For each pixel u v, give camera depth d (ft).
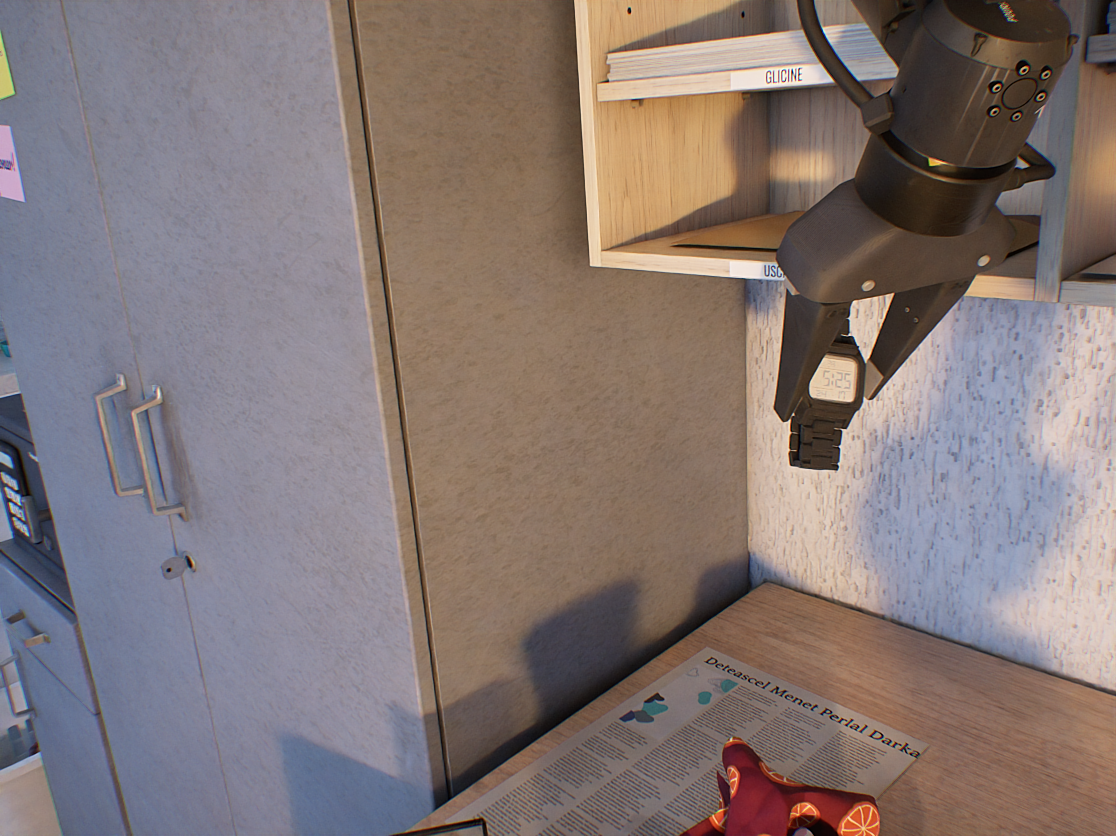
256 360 2.364
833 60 1.330
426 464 2.133
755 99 2.633
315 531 2.385
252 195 2.164
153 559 3.298
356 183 1.891
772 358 2.977
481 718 2.399
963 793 2.164
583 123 2.210
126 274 2.799
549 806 2.212
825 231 1.406
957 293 1.567
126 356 2.972
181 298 2.576
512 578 2.397
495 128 2.118
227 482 2.685
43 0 2.695
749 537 3.233
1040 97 1.194
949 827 2.068
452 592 2.255
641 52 2.086
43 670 4.975
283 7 1.884
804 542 3.078
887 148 1.317
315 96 1.888
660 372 2.698
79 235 2.980
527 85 2.165
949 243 1.406
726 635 2.872
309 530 2.407
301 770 2.864
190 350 2.624
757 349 3.008
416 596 2.183
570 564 2.551
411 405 2.075
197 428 2.732
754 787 1.898
